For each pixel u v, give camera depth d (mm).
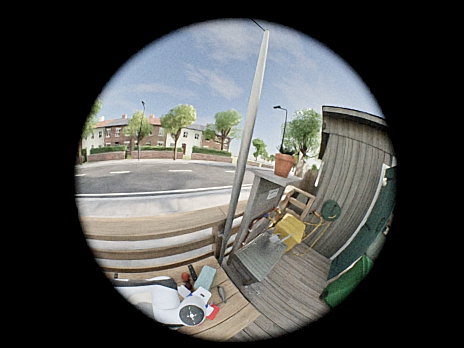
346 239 467
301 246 1110
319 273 445
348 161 598
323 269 474
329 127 762
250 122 272
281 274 651
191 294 108
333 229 746
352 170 549
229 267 778
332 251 615
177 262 386
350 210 544
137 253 171
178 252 367
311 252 912
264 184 504
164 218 306
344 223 594
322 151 2076
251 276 450
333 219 709
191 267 367
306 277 483
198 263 418
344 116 435
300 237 870
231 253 688
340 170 739
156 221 268
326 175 960
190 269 349
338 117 557
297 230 1003
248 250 703
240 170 329
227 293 242
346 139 557
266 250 660
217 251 583
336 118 592
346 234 502
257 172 411
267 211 743
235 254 630
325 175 976
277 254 654
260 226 810
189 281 261
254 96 235
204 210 465
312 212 1117
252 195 468
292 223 1136
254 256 635
